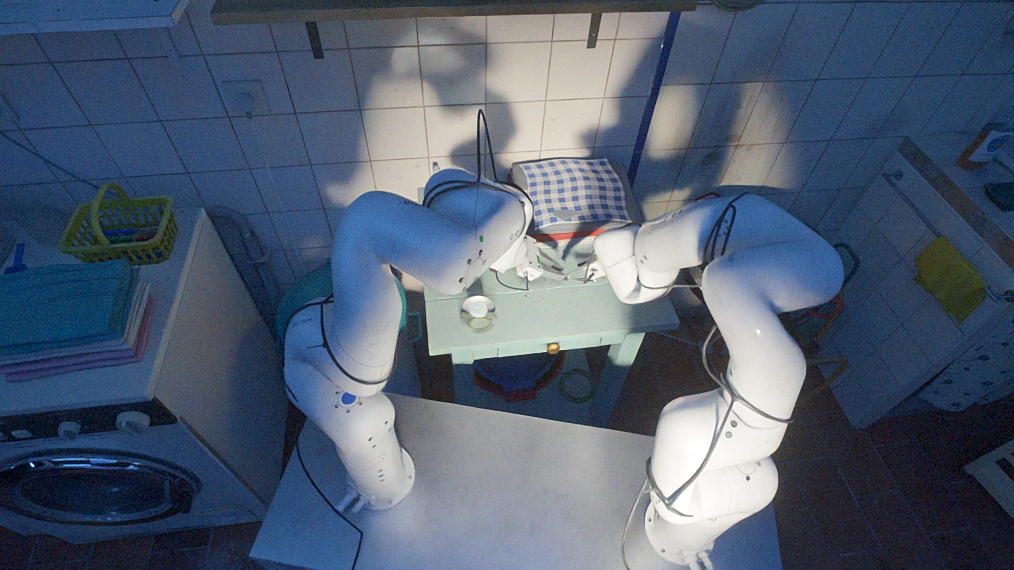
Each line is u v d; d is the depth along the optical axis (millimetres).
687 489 669
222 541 1632
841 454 1893
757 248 627
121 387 1021
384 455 840
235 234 1533
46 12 861
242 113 1237
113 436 1125
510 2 945
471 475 1010
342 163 1404
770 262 604
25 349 954
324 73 1209
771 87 1422
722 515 722
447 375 2032
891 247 1717
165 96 1191
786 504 1774
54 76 1118
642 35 1254
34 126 1195
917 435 1951
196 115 1238
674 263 757
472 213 700
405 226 626
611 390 1543
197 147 1302
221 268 1426
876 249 1778
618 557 929
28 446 1104
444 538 937
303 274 1703
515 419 1085
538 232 1322
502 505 977
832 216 1883
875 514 1764
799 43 1331
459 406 1098
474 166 1477
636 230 961
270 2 909
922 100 1533
